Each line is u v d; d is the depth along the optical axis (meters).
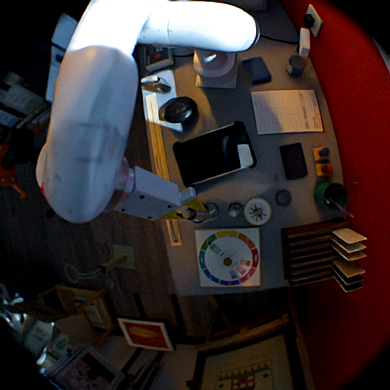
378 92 0.268
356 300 0.484
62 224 1.795
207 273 0.655
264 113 0.578
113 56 0.126
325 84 0.508
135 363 1.264
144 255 1.612
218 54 0.447
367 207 0.429
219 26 0.186
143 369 0.815
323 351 0.742
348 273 0.411
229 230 0.627
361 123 0.380
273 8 0.518
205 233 0.643
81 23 0.127
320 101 0.540
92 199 0.163
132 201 0.273
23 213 1.976
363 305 0.430
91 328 1.350
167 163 0.661
